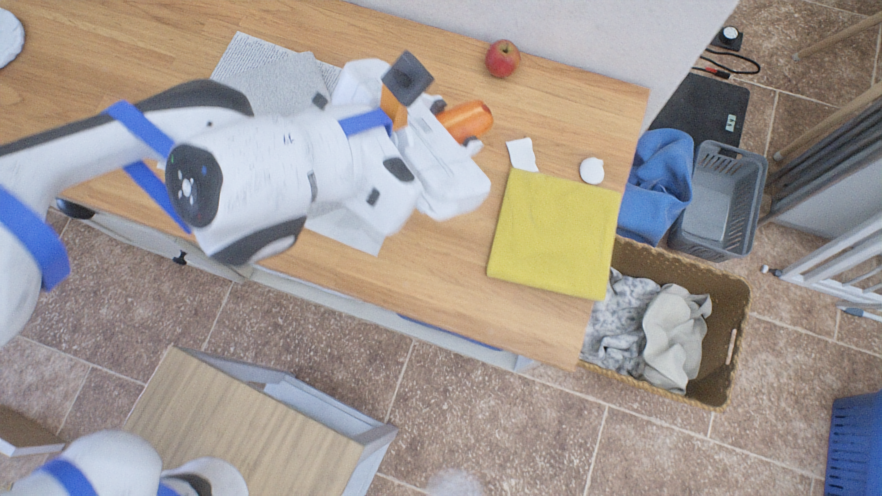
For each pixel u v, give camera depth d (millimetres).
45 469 560
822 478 1622
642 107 995
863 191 1412
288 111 958
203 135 428
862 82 1973
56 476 552
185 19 1063
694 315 1672
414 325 1646
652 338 1608
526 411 1686
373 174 502
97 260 1841
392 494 1629
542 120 991
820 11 2057
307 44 1043
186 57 1040
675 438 1658
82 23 1065
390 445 1666
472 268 919
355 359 1738
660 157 1747
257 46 1043
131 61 1040
